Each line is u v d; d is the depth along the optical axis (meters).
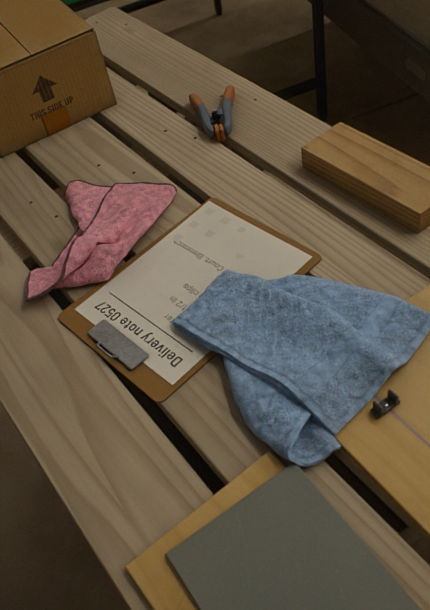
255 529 0.699
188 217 1.059
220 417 0.812
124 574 0.705
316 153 1.056
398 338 0.820
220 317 0.882
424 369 0.795
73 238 1.069
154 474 0.776
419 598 0.643
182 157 1.171
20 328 0.964
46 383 0.890
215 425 0.806
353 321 0.846
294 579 0.659
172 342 0.896
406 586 0.652
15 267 1.053
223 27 3.793
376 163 1.016
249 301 0.895
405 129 2.916
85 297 0.979
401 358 0.798
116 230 1.025
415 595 0.646
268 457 0.757
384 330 0.831
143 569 0.696
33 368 0.911
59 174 1.197
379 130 2.942
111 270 0.990
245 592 0.659
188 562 0.687
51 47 1.189
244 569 0.674
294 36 3.597
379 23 2.414
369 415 0.767
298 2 3.842
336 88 3.209
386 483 0.711
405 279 0.907
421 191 0.959
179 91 1.314
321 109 2.993
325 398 0.769
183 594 0.673
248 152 1.158
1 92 1.186
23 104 1.220
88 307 0.964
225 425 0.804
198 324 0.887
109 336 0.915
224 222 1.035
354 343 0.795
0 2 1.350
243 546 0.689
